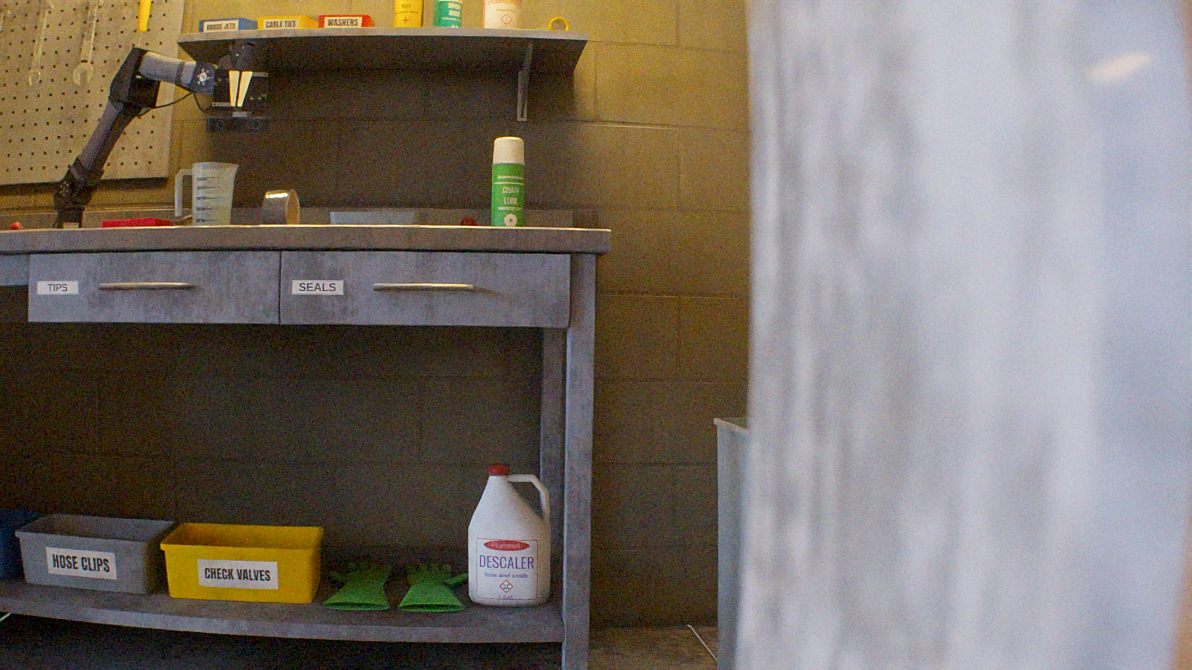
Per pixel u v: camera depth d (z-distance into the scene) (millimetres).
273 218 1758
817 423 120
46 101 2076
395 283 1605
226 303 1573
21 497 2108
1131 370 60
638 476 2277
